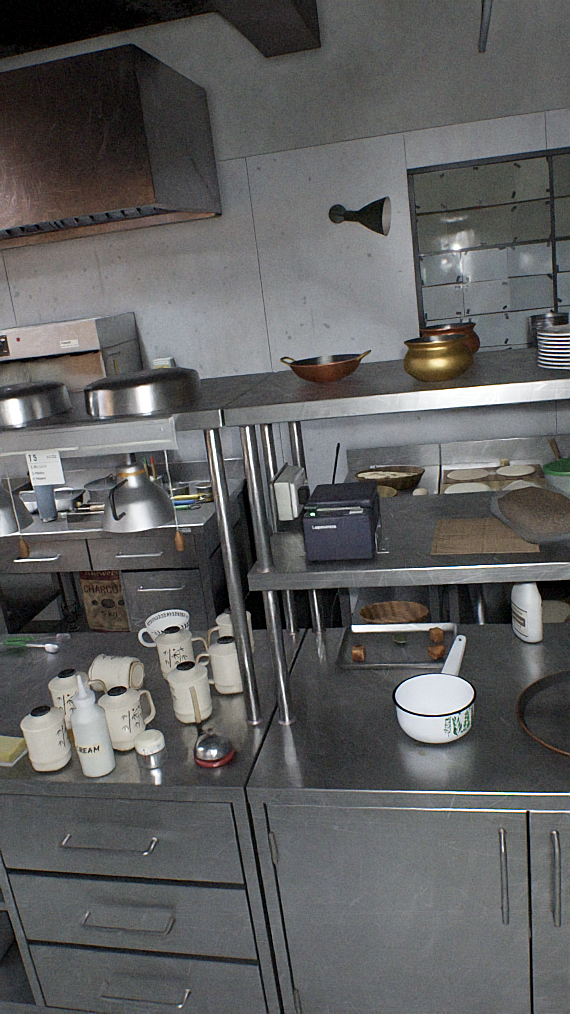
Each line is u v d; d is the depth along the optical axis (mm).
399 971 1606
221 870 1617
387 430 3708
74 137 2757
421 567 1550
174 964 1728
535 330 1728
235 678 1867
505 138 3235
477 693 1757
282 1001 1731
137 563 3377
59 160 2792
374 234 3456
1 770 1690
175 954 1733
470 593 3269
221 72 3380
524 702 1678
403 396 1454
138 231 3663
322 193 3449
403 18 3176
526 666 1841
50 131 2767
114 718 1677
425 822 1481
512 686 1766
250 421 1528
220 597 3529
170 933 1701
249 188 3509
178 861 1634
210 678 1978
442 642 2004
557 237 3322
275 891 1605
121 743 1694
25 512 1939
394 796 1472
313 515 1623
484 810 1448
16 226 2909
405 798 1468
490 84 3185
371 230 3454
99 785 1609
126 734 1690
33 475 1654
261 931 1646
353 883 1560
